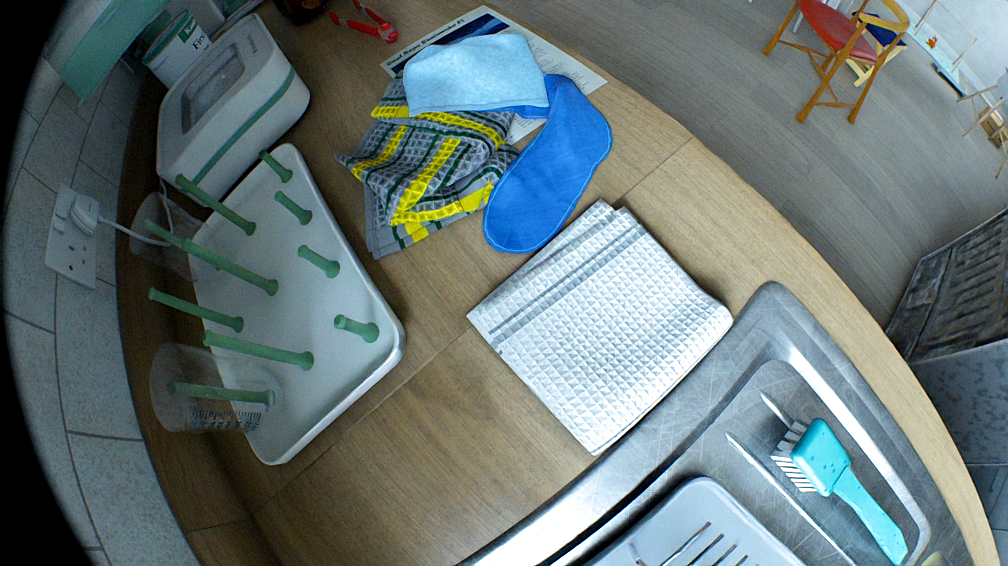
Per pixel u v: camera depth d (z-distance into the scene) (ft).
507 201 1.036
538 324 0.906
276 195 0.895
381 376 0.867
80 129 0.562
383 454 0.822
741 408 0.855
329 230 1.033
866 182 4.483
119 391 0.509
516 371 0.893
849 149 4.698
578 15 5.730
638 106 1.174
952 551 0.499
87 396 0.354
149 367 0.683
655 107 1.172
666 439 0.821
